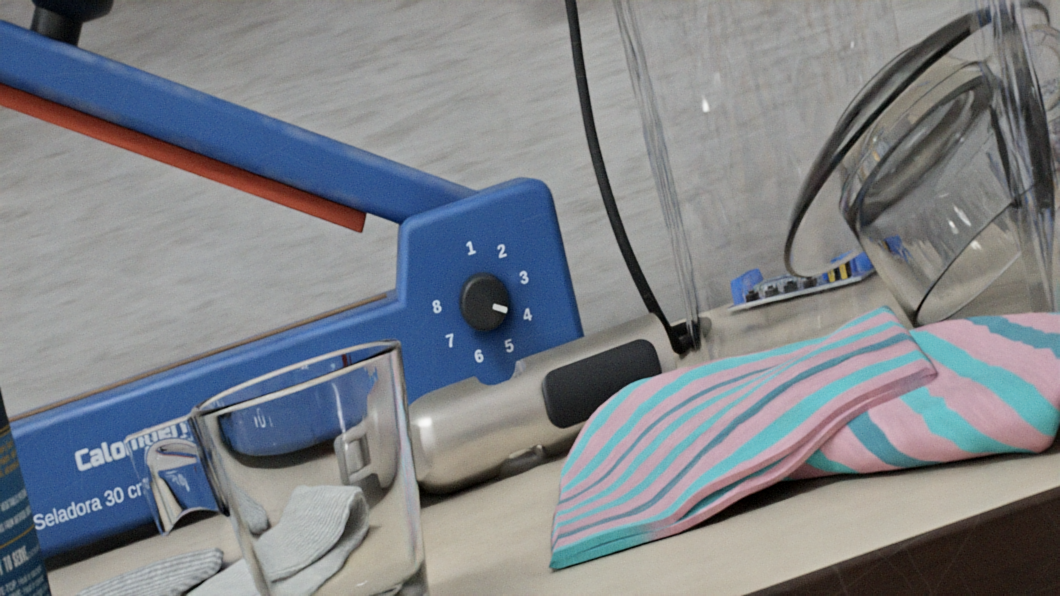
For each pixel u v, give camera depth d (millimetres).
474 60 1107
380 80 1103
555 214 951
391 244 1109
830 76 1126
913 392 601
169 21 1091
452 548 700
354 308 976
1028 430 559
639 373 801
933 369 602
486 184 1112
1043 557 531
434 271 945
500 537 692
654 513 622
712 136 1122
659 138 1119
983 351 600
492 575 639
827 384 615
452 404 792
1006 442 566
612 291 1122
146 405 936
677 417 670
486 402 792
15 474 581
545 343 951
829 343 650
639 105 1117
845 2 1124
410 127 1106
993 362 588
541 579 612
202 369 939
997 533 529
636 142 1118
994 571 530
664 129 1119
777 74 1123
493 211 946
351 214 975
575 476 708
